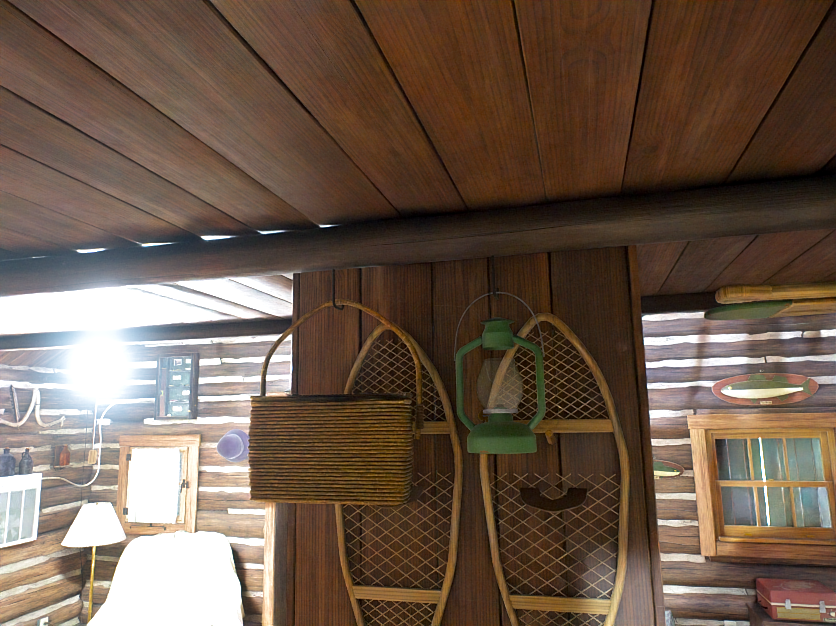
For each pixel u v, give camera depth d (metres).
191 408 5.314
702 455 4.247
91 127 0.849
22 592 4.875
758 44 0.683
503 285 1.389
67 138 0.880
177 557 4.524
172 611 4.236
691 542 4.213
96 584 5.421
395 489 1.136
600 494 1.266
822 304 1.159
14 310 2.189
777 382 4.163
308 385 1.477
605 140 0.915
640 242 1.125
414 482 1.372
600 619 1.229
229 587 4.403
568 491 1.261
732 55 0.703
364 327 1.462
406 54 0.690
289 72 0.722
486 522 1.317
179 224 1.271
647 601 1.212
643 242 1.125
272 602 4.902
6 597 4.738
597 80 0.751
